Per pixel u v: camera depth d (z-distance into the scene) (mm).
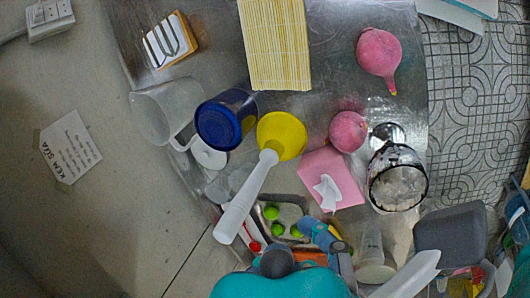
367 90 328
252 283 71
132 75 421
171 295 473
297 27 304
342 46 304
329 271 73
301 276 72
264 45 341
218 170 585
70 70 300
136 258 413
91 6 315
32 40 188
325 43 311
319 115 390
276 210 579
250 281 72
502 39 501
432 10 603
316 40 314
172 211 544
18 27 148
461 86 808
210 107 371
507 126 722
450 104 895
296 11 289
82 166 329
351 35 288
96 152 363
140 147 476
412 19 230
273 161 371
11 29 132
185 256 554
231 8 326
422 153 343
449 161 1068
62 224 268
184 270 539
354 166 403
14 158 186
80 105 331
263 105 421
